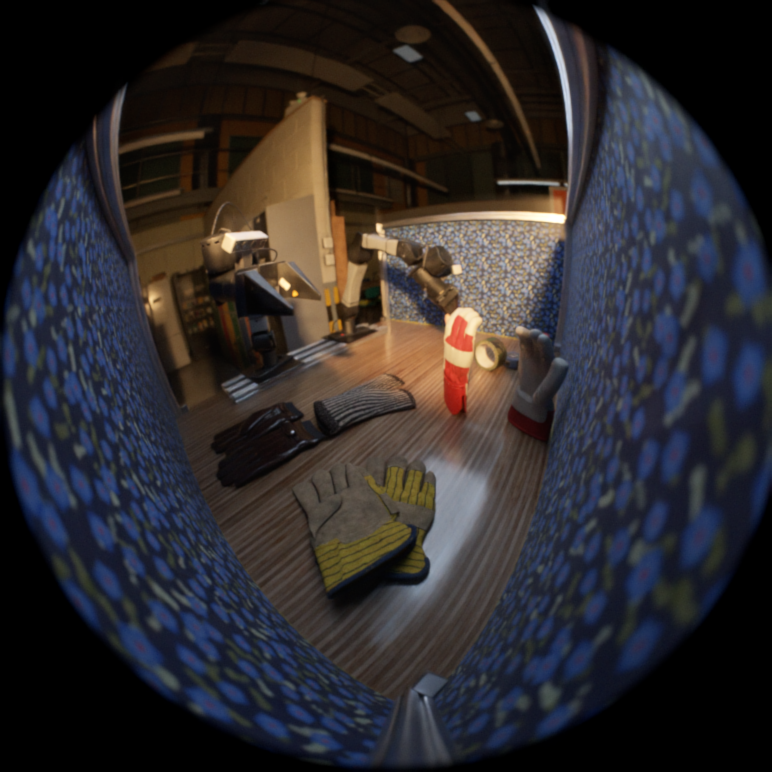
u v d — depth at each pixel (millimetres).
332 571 222
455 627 177
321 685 68
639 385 88
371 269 8186
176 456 313
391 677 120
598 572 56
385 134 6507
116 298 204
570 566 88
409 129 7099
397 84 4244
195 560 116
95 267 103
